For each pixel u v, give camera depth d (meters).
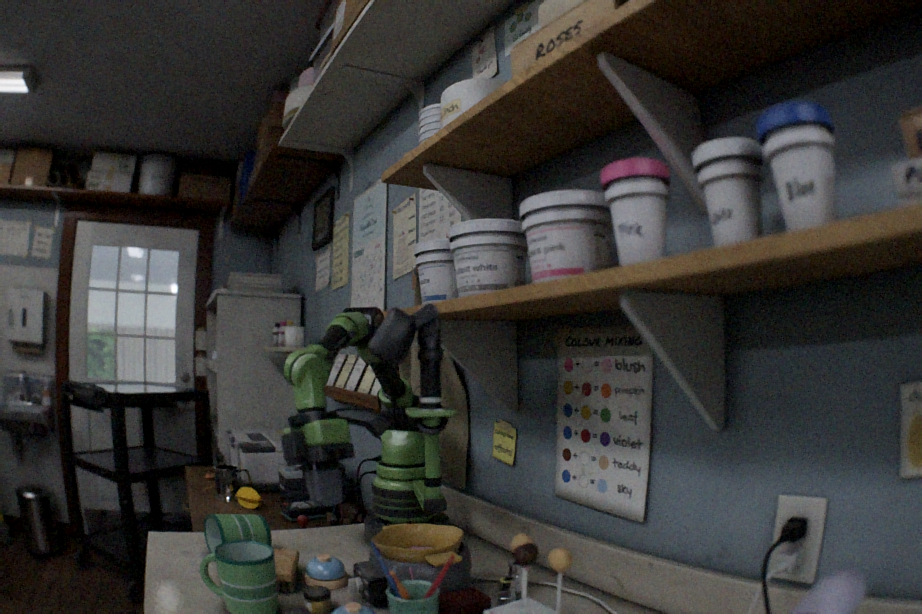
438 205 1.308
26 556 1.751
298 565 0.818
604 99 0.695
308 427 0.643
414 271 1.257
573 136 0.830
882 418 0.408
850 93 0.457
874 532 0.381
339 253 1.981
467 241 0.826
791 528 0.451
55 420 2.375
